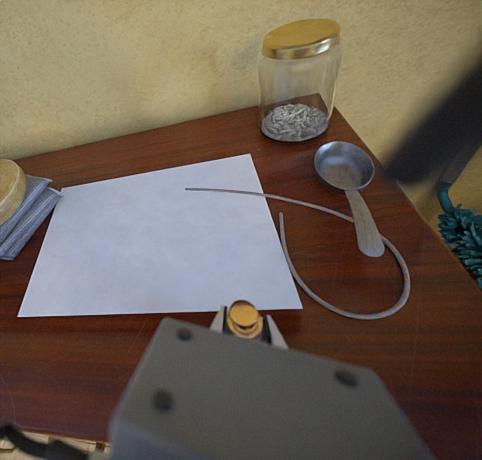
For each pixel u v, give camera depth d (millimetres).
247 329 170
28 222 401
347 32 387
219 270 290
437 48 390
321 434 73
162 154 453
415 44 389
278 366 98
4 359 301
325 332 227
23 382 278
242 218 323
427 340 204
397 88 433
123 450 73
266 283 266
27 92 507
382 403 85
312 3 368
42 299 337
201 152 425
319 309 239
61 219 424
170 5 387
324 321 232
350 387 90
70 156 541
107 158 496
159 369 94
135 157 471
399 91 436
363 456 68
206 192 367
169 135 482
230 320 184
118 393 245
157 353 102
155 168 435
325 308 238
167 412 77
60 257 373
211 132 450
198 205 357
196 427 73
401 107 454
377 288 236
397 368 199
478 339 196
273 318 245
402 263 239
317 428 75
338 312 230
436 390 186
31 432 249
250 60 427
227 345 109
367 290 237
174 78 460
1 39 444
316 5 369
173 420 75
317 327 231
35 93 507
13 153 618
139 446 71
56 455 92
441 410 180
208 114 500
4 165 438
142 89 479
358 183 300
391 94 441
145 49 432
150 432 71
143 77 464
